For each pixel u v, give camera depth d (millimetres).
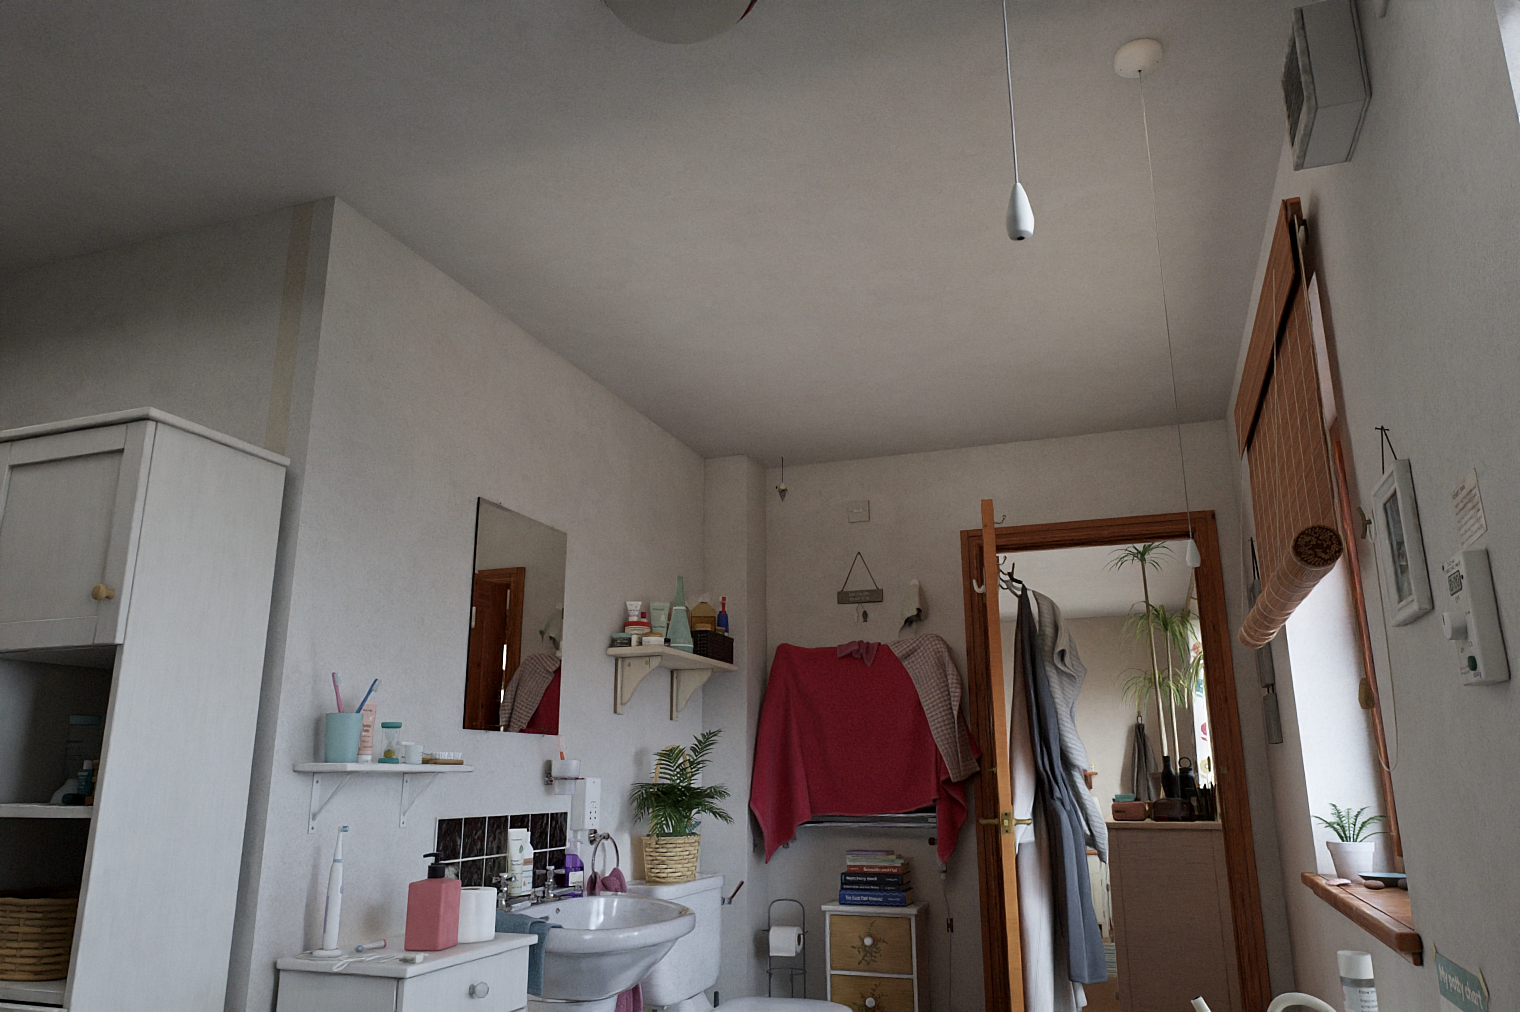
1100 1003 5350
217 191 2317
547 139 2134
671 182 2289
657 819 3228
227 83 1959
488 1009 2096
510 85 1967
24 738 1987
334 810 2166
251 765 2013
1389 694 1680
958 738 3731
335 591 2225
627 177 2269
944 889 3703
